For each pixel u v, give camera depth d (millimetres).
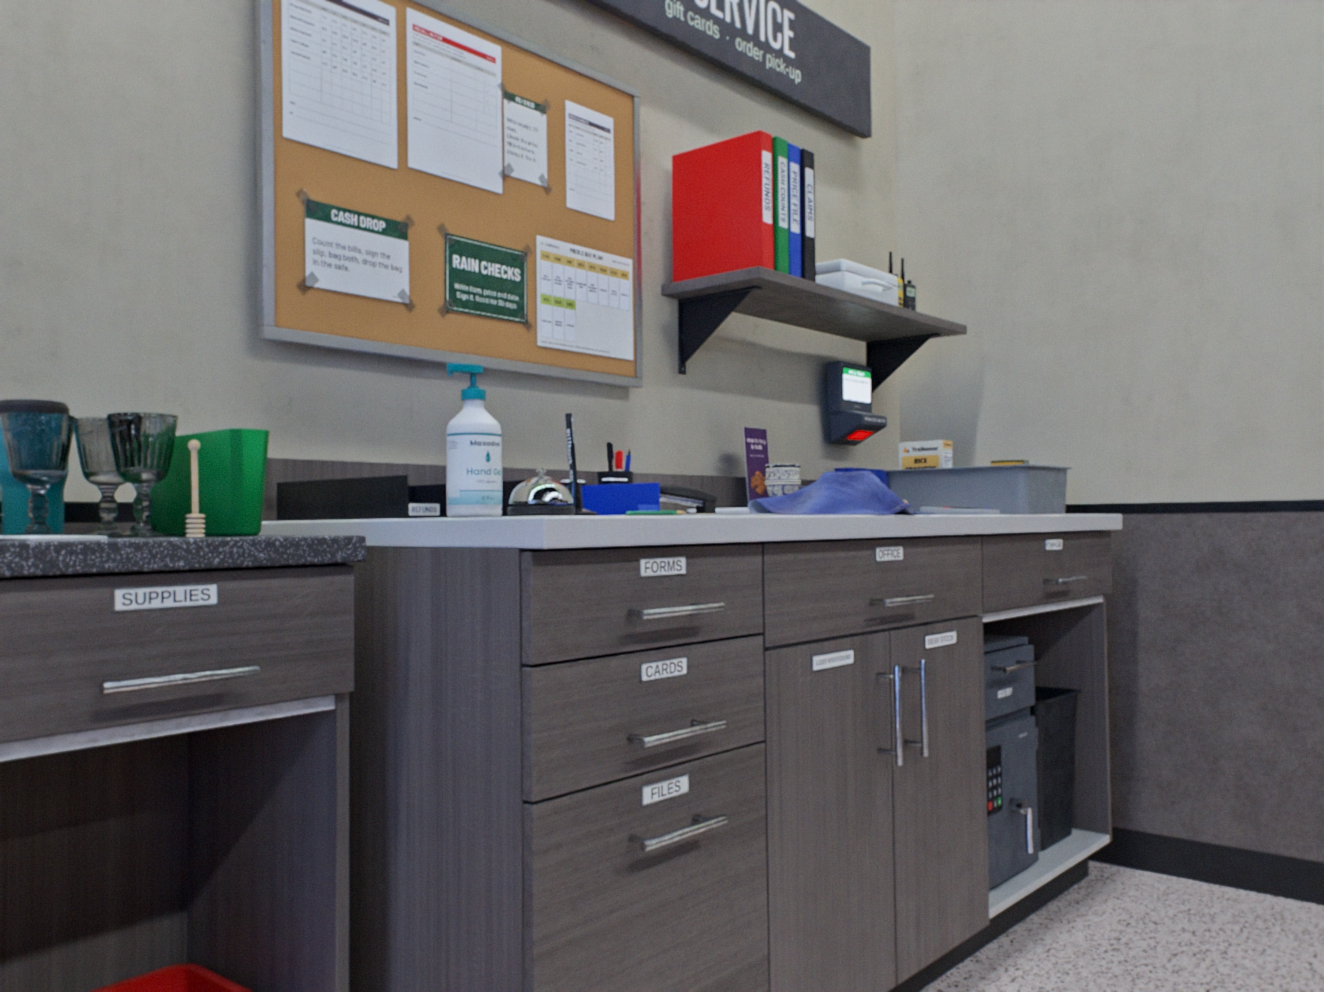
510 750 1327
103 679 1169
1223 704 2778
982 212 3203
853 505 1922
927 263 3313
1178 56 2868
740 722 1619
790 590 1725
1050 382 3069
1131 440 2928
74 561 1130
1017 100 3141
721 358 2698
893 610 1970
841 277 2652
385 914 1482
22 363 1513
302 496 1666
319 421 1854
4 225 1502
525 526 1314
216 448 1365
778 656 1696
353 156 1873
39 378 1529
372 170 1901
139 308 1634
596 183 2320
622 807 1423
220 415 1723
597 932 1383
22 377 1513
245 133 1768
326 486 1625
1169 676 2859
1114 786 2945
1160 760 2872
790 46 2865
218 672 1220
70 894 1518
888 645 1953
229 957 1559
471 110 2069
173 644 1227
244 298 1758
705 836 1550
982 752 2228
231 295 1742
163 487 1469
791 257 2439
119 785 1569
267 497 1732
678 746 1511
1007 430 3147
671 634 1505
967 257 3231
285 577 1331
